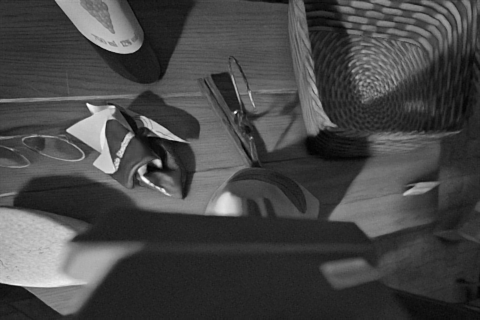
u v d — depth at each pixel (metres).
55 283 0.215
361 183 0.352
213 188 0.280
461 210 1.148
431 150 0.372
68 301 0.277
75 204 0.239
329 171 0.324
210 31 0.218
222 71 0.234
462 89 0.284
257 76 0.246
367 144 0.275
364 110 0.299
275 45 0.240
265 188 0.112
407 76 0.300
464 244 1.487
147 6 0.197
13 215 0.183
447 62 0.285
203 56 0.224
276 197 0.123
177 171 0.240
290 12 0.198
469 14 0.246
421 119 0.335
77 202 0.238
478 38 0.249
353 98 0.287
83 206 0.242
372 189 0.364
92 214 0.248
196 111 0.241
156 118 0.232
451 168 1.159
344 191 0.347
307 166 0.310
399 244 1.266
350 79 0.276
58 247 0.203
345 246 0.053
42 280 0.210
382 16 0.244
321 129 0.240
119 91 0.214
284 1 0.603
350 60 0.267
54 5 0.180
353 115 0.297
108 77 0.207
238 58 0.234
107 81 0.208
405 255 1.325
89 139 0.208
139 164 0.215
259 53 0.238
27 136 0.182
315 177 0.321
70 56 0.194
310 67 0.199
